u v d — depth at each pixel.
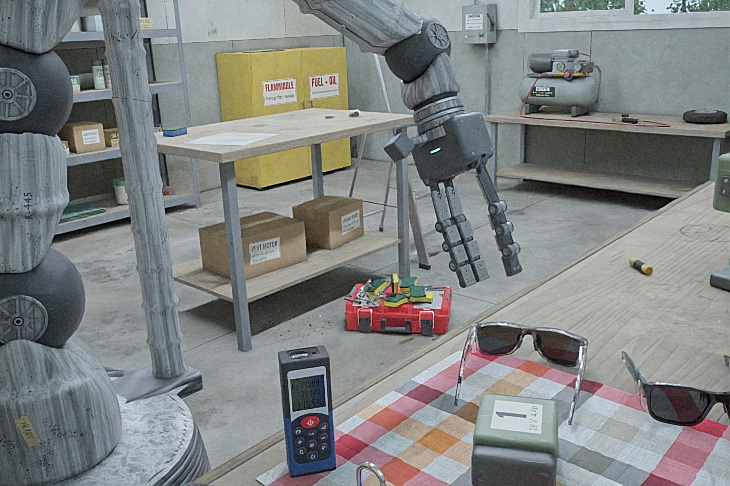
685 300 1.044
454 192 0.873
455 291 3.454
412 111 6.405
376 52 0.826
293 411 0.645
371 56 6.575
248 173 5.796
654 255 1.244
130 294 3.594
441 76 0.804
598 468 0.662
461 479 0.654
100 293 3.625
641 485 0.636
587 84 4.885
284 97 5.730
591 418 0.745
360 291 3.141
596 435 0.714
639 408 0.760
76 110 4.920
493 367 0.863
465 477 0.657
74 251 4.354
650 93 4.915
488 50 5.710
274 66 5.596
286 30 6.213
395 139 0.781
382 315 2.995
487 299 3.339
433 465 0.677
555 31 5.272
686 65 4.708
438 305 3.017
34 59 0.651
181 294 3.565
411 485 0.648
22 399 0.695
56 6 0.650
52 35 0.657
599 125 4.647
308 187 5.831
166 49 5.362
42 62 0.658
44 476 0.721
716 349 0.889
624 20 4.901
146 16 5.170
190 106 5.610
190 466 0.793
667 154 4.940
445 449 0.701
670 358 0.871
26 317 0.690
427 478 0.657
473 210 4.915
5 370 0.693
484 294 3.401
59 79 0.672
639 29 4.858
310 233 3.511
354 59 6.730
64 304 0.715
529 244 4.125
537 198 5.169
